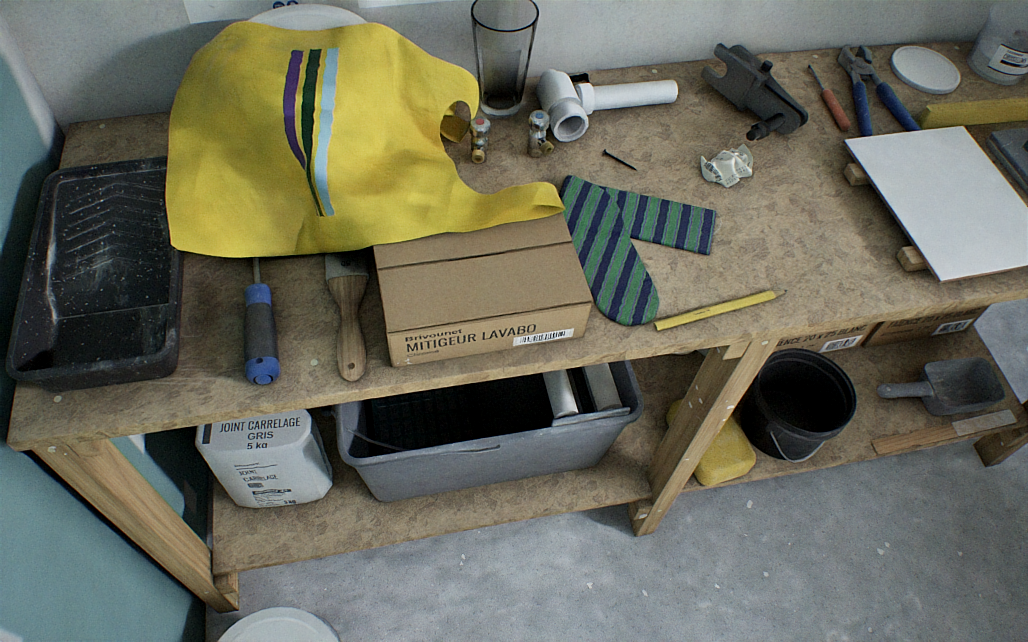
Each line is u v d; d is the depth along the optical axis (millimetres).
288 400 780
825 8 1120
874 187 966
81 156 979
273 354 782
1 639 703
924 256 895
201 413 768
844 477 1611
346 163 853
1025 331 1854
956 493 1595
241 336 824
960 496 1591
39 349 780
